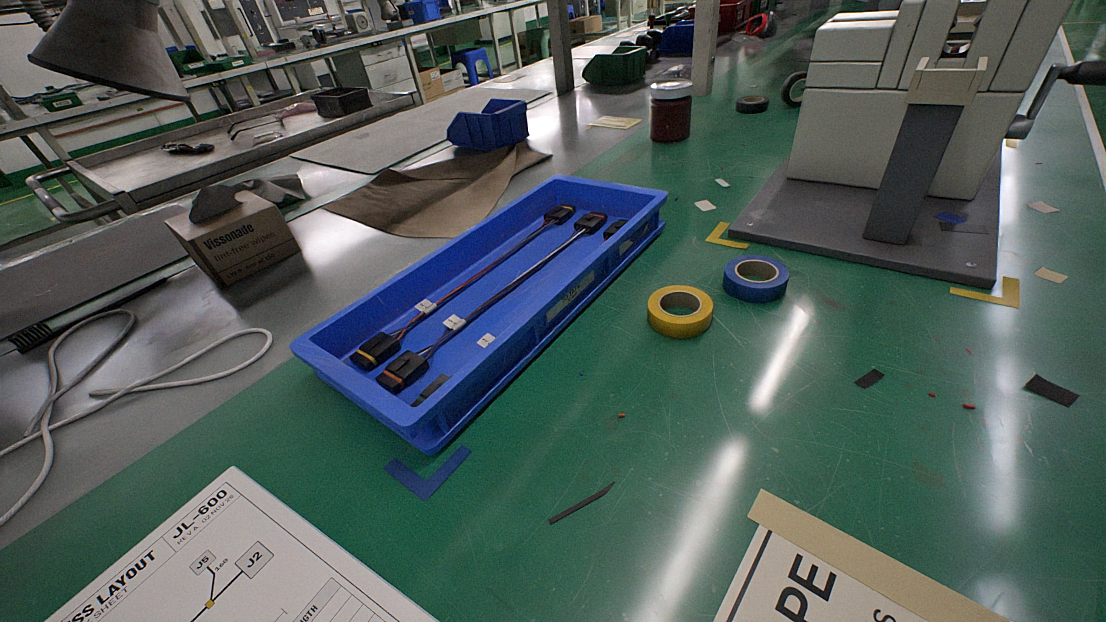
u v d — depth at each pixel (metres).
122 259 0.717
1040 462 0.288
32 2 2.310
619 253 0.509
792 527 0.276
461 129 0.931
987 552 0.253
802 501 0.288
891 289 0.436
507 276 0.526
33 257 0.779
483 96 1.305
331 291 0.567
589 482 0.317
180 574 0.300
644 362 0.401
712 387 0.369
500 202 0.715
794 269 0.480
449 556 0.289
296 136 1.139
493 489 0.322
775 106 0.912
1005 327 0.380
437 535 0.301
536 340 0.414
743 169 0.694
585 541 0.286
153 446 0.398
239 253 0.609
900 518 0.273
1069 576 0.240
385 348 0.431
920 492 0.283
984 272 0.419
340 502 0.330
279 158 1.124
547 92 1.245
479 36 5.356
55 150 2.342
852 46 0.499
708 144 0.795
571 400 0.378
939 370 0.354
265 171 1.006
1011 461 0.291
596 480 0.318
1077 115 0.694
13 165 4.296
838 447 0.314
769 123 0.839
